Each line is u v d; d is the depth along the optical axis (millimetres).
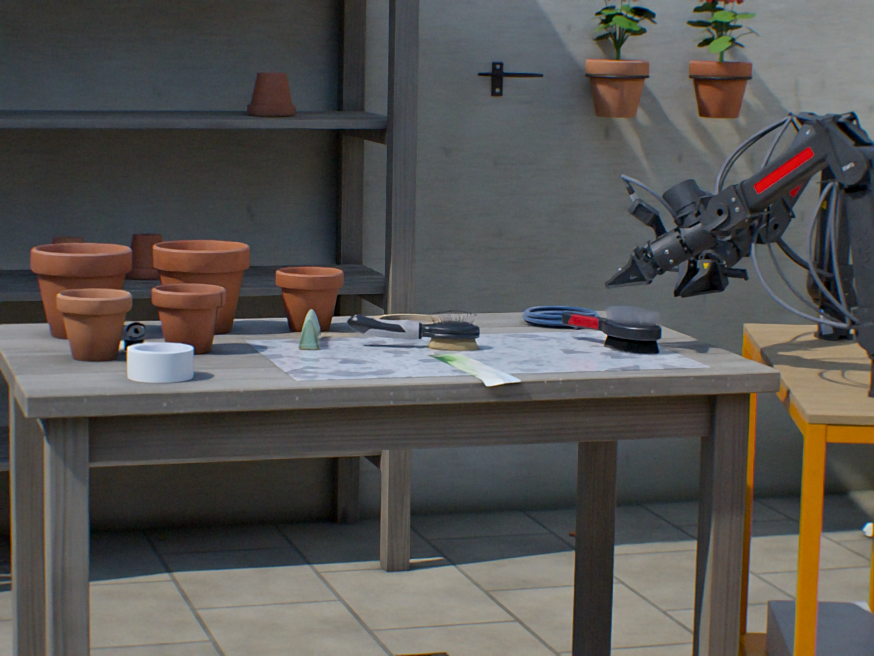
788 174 3383
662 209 5823
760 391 3377
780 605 4015
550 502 5856
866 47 5928
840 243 3875
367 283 5140
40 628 3716
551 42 5660
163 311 3415
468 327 3511
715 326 5921
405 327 3515
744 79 5630
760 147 5880
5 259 5331
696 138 5820
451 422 3293
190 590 4954
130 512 5520
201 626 4667
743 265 5918
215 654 4467
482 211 5674
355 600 4899
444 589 5008
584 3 5670
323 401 3171
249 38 5425
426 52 5565
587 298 5798
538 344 3596
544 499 5849
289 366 3327
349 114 5294
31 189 5323
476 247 5685
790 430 6037
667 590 5035
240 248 3705
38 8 5262
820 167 3374
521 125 5670
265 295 5026
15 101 5280
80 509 3125
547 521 5698
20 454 3660
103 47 5322
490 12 5599
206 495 5572
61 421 3097
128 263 3567
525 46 5640
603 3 5685
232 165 5462
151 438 3160
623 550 5404
